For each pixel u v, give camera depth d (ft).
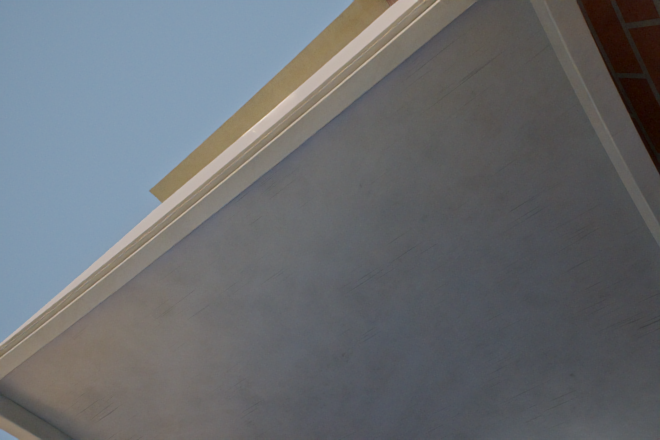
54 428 2.799
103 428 2.818
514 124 1.949
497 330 2.461
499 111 1.924
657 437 2.788
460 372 2.602
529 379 2.616
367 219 2.161
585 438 2.814
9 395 2.685
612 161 2.009
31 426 2.705
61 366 2.593
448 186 2.081
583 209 2.129
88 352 2.548
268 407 2.745
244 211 2.147
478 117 1.936
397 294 2.361
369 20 6.409
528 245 2.219
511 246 2.223
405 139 1.980
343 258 2.263
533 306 2.385
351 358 2.565
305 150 2.006
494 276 2.303
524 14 1.761
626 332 2.450
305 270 2.298
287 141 1.887
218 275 2.315
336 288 2.347
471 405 2.718
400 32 1.765
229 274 2.312
